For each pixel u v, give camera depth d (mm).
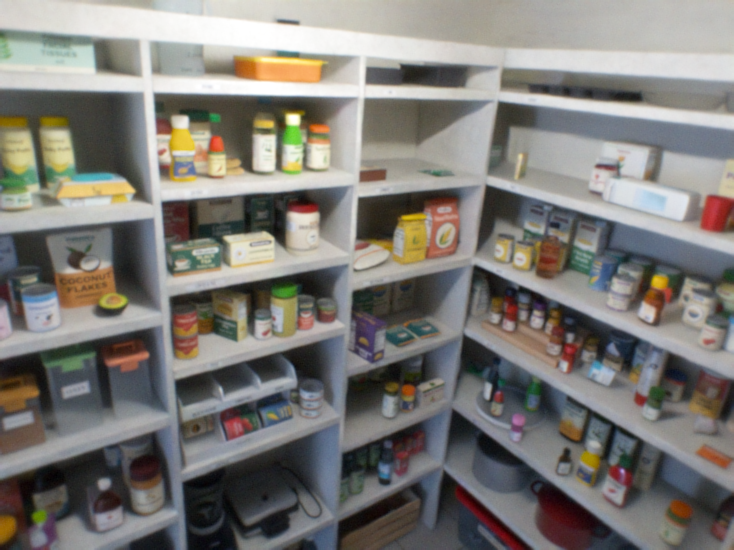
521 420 2089
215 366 1593
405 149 2246
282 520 2023
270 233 1840
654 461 1878
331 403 2018
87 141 1558
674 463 1950
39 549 1500
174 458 1619
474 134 1992
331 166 1751
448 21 2154
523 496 2326
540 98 1760
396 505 2698
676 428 1668
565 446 2128
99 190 1298
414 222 1953
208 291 1816
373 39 1534
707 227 1450
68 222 1235
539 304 2076
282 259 1663
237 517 2039
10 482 1577
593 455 1892
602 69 1576
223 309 1671
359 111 1587
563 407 2313
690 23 1680
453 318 2248
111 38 1411
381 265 1955
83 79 1158
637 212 1604
